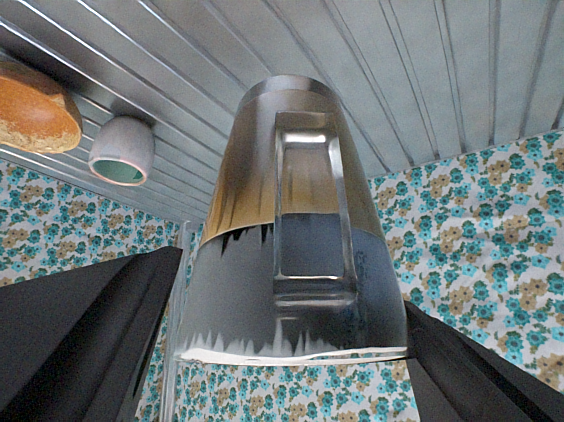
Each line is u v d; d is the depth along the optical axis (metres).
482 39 0.268
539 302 0.346
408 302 0.092
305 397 0.496
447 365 0.067
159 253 0.069
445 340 0.071
